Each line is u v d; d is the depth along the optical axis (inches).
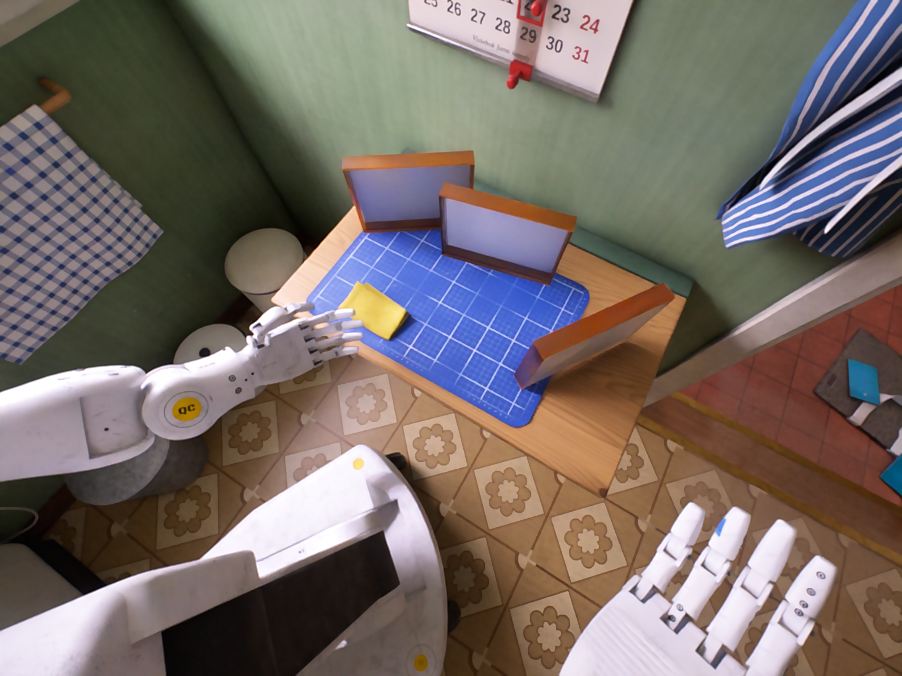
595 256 29.36
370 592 27.42
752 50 16.71
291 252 48.87
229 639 14.98
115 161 36.80
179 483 48.97
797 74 16.58
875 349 60.55
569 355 21.92
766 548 8.66
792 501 52.08
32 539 48.06
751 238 20.44
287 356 22.06
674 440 54.99
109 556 48.51
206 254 50.48
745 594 8.63
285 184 52.11
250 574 17.13
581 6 18.38
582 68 20.59
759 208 19.50
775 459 54.25
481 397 24.93
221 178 47.18
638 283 28.47
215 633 14.75
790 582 48.49
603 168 25.11
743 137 19.55
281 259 48.17
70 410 15.08
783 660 7.80
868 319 63.02
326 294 27.67
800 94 14.93
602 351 26.37
